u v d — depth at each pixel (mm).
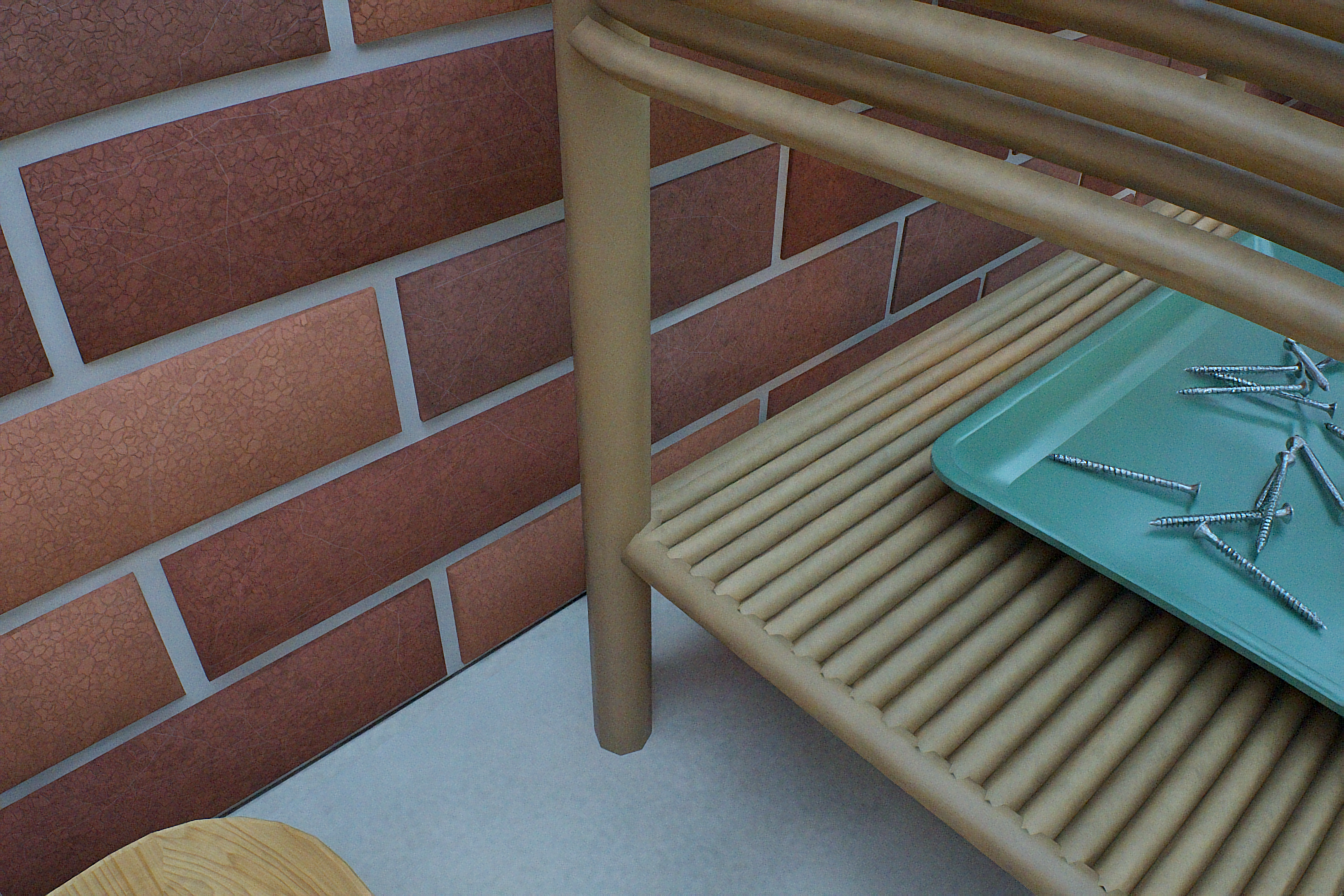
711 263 495
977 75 183
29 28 258
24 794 370
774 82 467
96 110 286
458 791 456
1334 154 140
